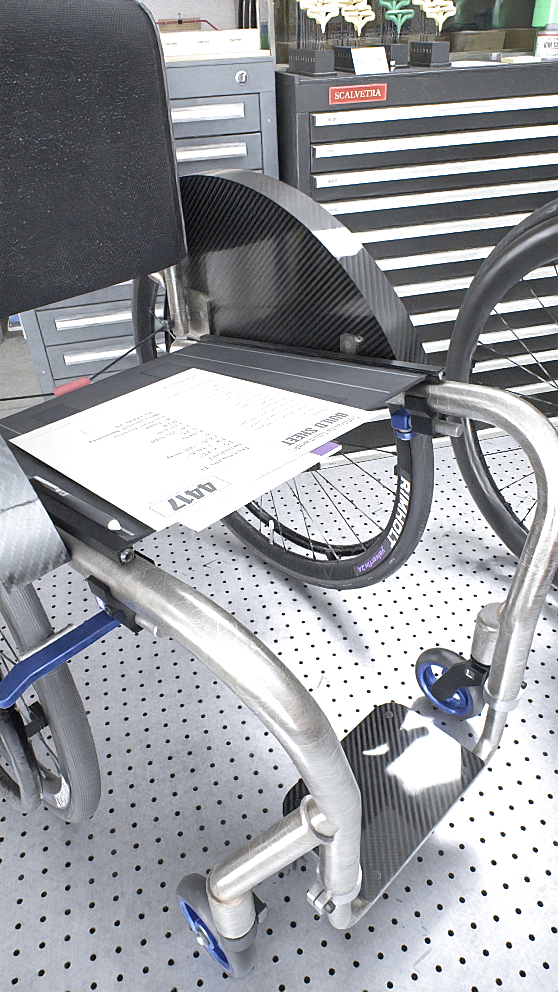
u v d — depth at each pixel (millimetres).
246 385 665
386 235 1840
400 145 1717
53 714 498
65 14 618
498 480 1303
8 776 745
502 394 579
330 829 469
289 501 1276
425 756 713
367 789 685
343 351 715
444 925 672
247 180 733
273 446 525
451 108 1698
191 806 786
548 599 1035
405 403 643
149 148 721
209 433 570
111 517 457
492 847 732
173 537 1201
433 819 657
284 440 532
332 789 421
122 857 741
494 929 667
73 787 558
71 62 629
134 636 1009
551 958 645
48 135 642
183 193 799
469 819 764
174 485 492
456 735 848
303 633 1000
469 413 599
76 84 641
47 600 1082
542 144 1836
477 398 590
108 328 1935
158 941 671
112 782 815
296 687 377
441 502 1252
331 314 711
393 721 750
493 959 646
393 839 643
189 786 807
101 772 827
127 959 659
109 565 436
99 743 861
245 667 368
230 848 744
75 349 1945
